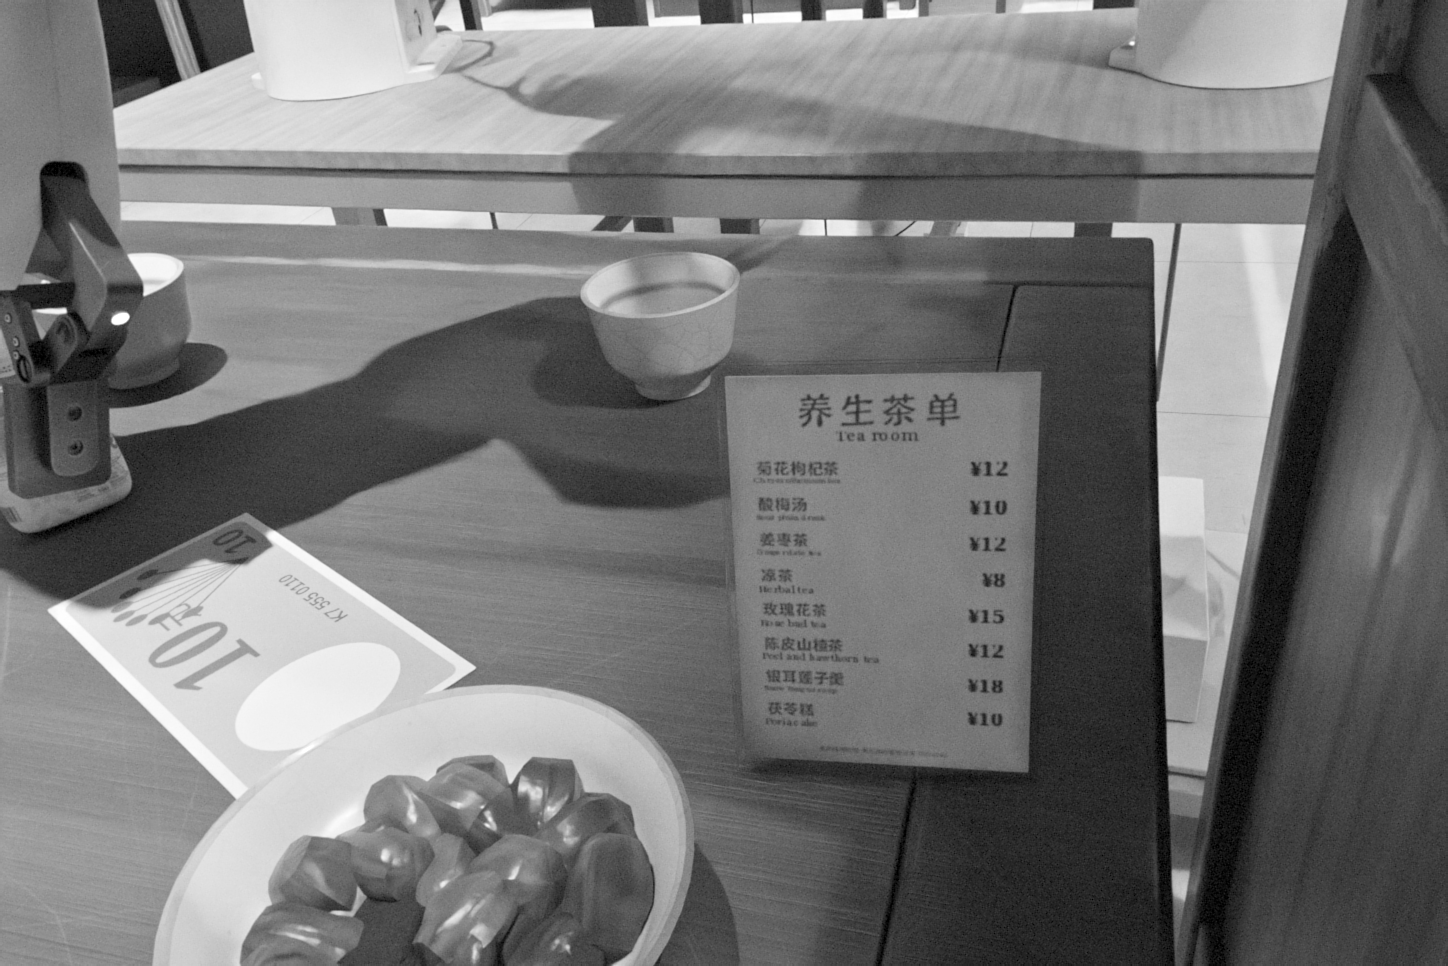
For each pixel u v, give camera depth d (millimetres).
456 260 632
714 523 400
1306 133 756
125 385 530
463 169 915
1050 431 429
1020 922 259
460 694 292
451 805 270
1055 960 250
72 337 370
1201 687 1063
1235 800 861
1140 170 766
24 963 276
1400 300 481
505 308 574
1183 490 1223
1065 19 1075
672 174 865
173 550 416
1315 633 669
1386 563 533
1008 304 524
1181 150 753
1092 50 976
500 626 364
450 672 346
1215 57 847
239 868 263
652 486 424
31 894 293
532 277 604
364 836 268
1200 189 763
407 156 924
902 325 517
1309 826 648
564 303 572
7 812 317
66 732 342
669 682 335
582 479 432
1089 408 440
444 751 293
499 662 349
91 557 419
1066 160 776
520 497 426
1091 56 961
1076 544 370
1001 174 793
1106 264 547
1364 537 576
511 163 899
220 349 561
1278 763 750
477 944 240
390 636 364
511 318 563
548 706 289
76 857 302
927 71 974
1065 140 792
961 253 576
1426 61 536
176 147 987
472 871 254
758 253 602
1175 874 1130
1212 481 1670
